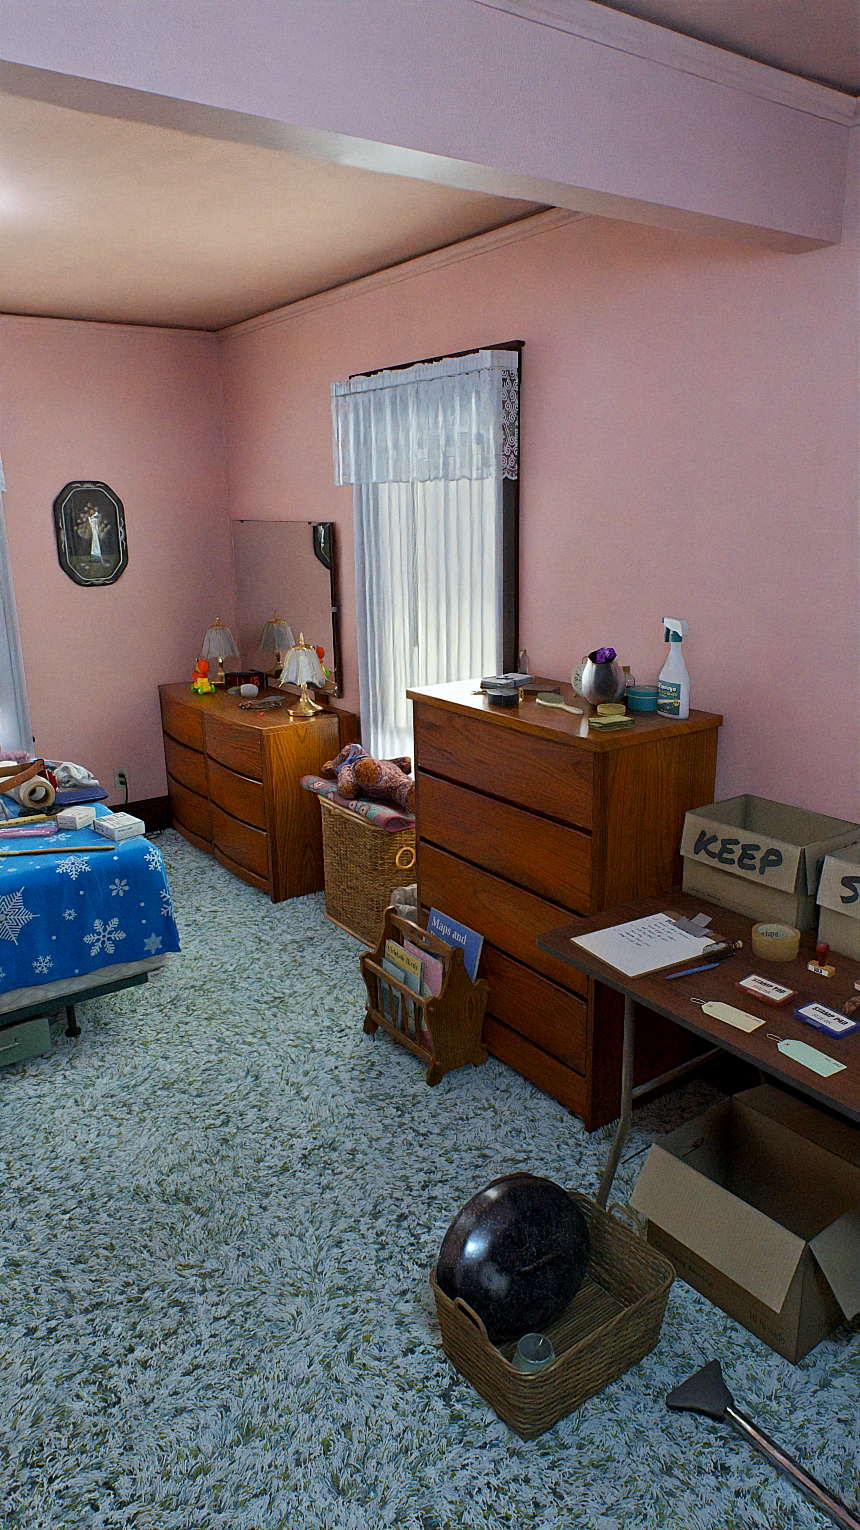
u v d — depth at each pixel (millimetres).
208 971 3750
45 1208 2500
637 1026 2772
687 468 2686
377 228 3157
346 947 3928
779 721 2573
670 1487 1775
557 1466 1822
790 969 2125
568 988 2943
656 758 2586
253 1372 2029
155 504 4980
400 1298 2208
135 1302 2206
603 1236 2197
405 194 2807
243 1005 3490
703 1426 1889
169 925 3287
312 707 4365
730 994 2024
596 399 2922
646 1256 2094
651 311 2701
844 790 2447
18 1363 2053
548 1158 2661
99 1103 2943
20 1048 3110
